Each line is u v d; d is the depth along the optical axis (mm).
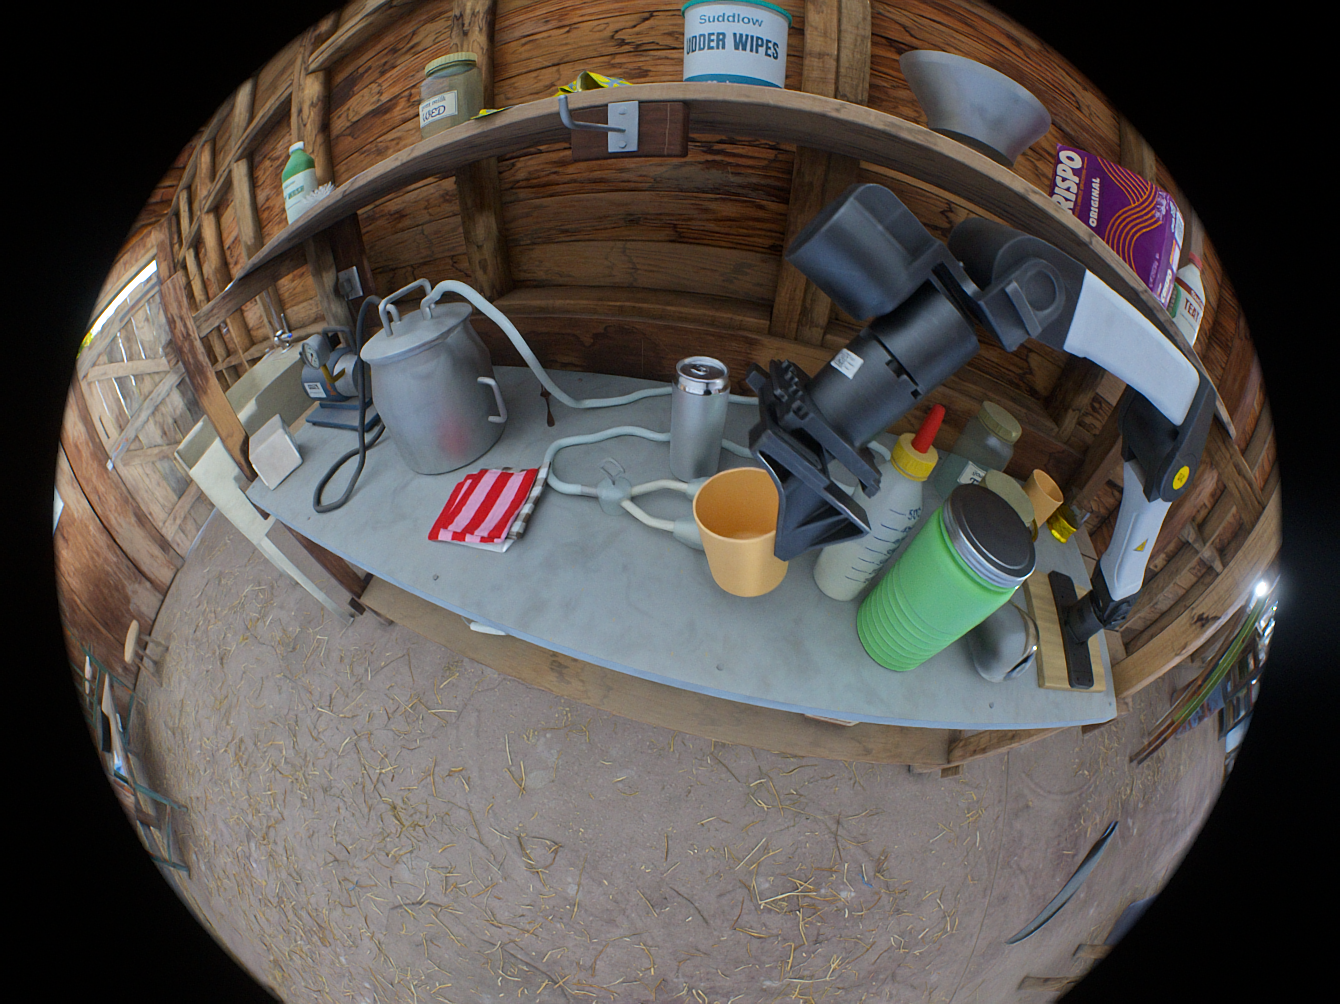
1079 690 285
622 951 542
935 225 384
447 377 422
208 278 571
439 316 398
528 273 653
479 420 501
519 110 177
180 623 839
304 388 569
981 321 150
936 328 152
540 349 671
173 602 895
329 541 430
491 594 398
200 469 416
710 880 692
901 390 180
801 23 158
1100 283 75
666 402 631
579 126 146
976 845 627
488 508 458
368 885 516
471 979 390
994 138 115
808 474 200
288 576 1103
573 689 841
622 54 266
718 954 537
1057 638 334
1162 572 541
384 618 1066
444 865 642
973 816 699
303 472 528
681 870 712
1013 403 486
